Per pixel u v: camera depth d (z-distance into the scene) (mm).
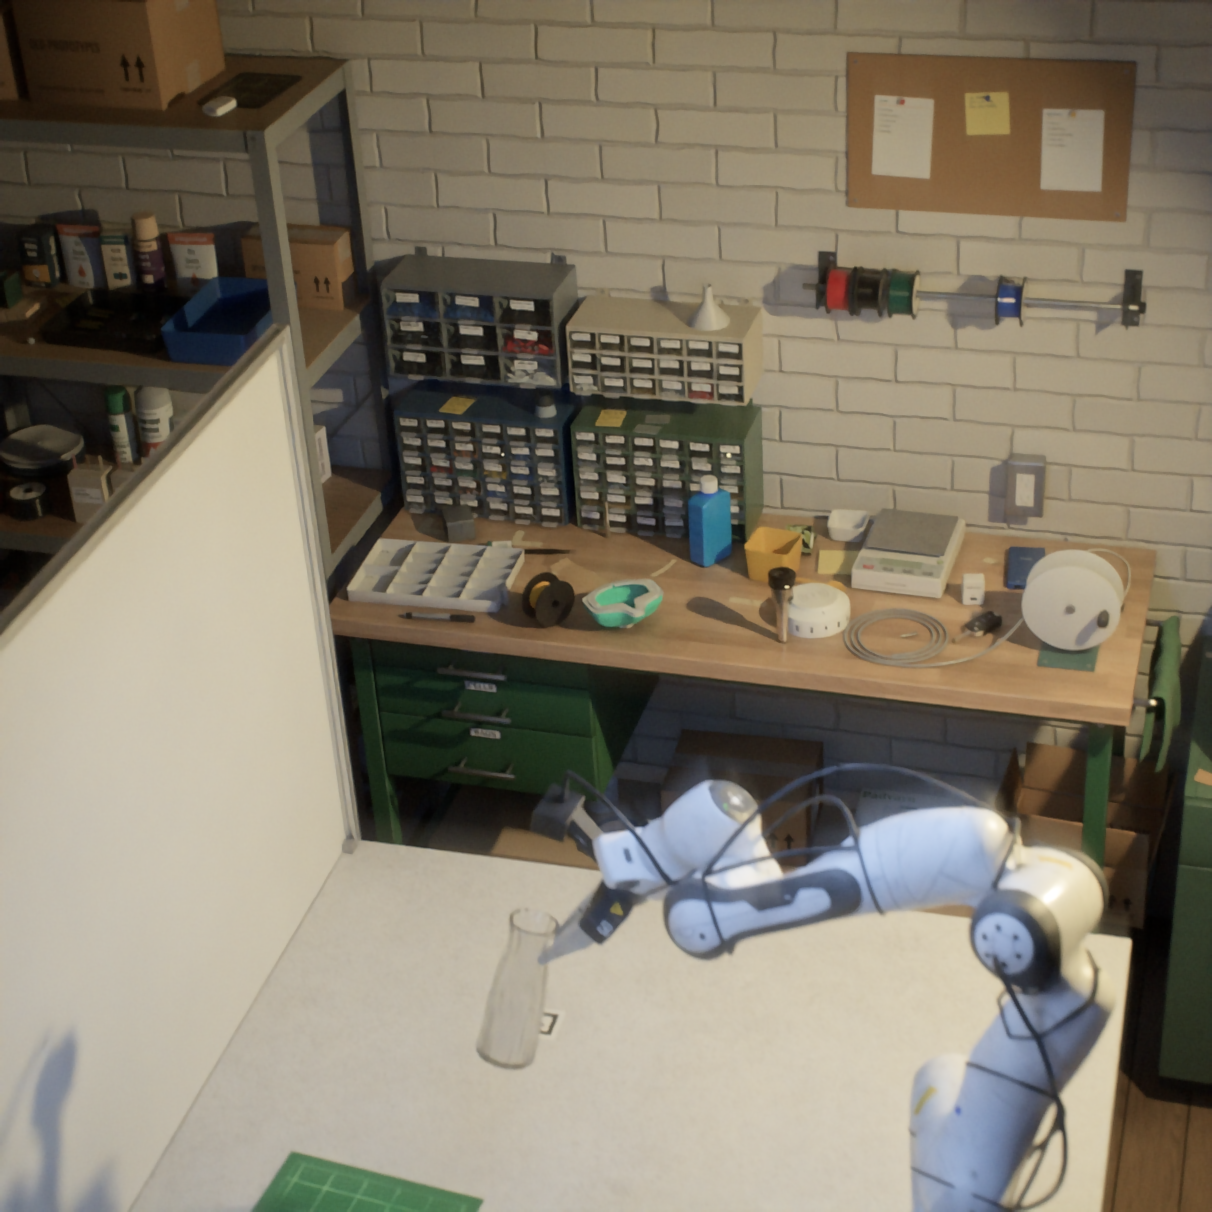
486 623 4159
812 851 2575
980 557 4259
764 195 4133
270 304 4397
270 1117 3238
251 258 4400
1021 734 4572
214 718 3223
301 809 3575
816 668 3962
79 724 2831
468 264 4354
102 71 4027
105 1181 3018
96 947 2931
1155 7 3754
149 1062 3117
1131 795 4442
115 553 2883
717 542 4277
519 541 4416
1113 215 3953
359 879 3704
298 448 3393
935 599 4138
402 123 4275
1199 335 4026
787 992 3403
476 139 4247
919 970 3428
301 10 4216
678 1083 3248
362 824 4670
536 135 4206
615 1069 3281
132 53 3986
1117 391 4127
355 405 4639
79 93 4068
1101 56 3822
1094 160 3911
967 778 4667
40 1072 2814
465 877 3692
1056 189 3958
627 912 2798
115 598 2894
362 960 3526
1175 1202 4026
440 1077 3288
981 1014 3336
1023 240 4031
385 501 4618
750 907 2600
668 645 4056
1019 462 4204
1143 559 4217
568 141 4193
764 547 4286
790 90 4015
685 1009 3384
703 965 3468
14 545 4550
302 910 3618
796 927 2585
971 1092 2551
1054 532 4314
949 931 3503
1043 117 3899
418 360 4353
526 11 4086
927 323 4169
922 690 3903
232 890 3340
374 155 4328
